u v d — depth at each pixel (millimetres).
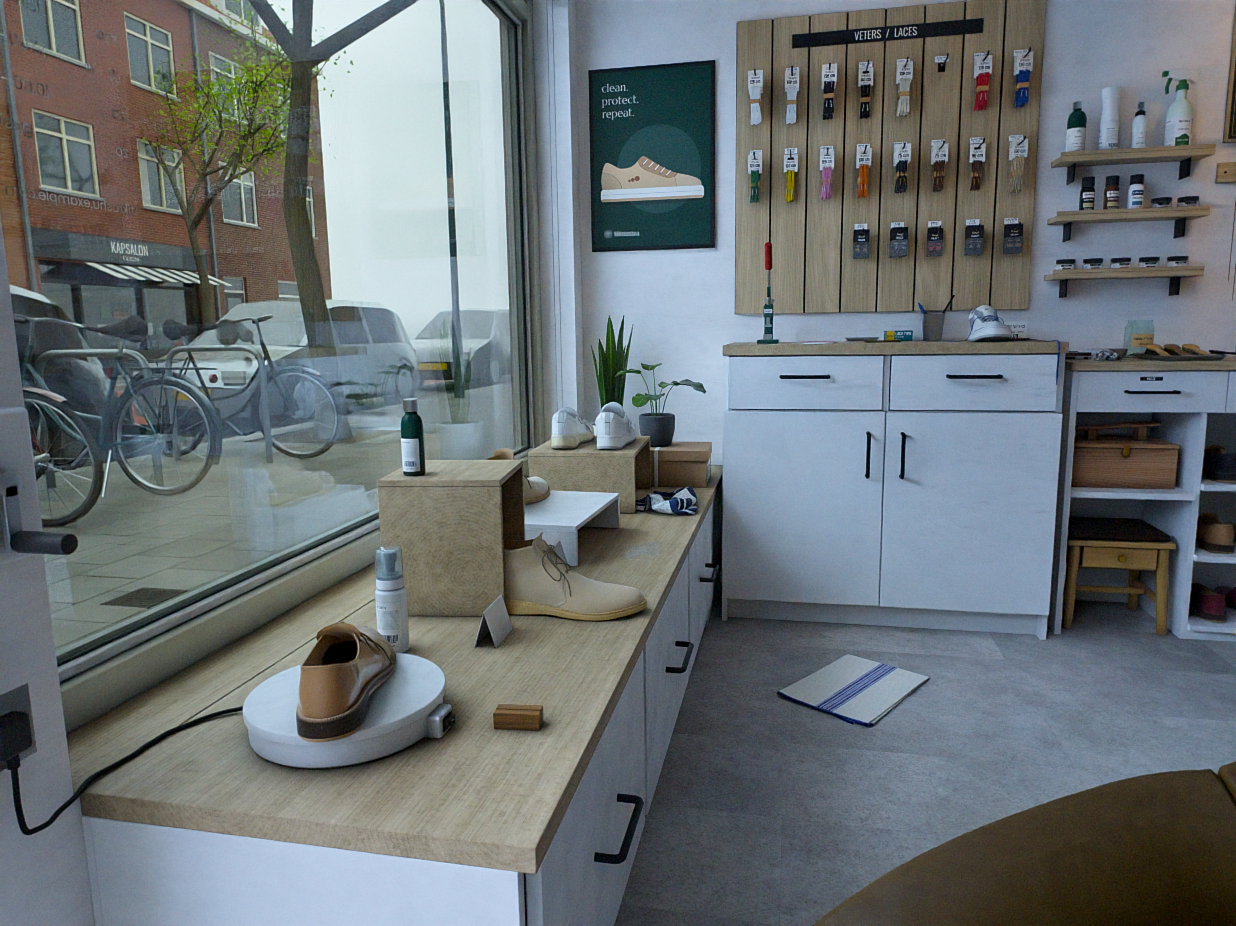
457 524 1448
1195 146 2490
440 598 1471
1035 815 421
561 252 2947
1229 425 2673
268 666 1264
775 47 2773
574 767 963
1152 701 2087
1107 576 2821
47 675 887
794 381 2520
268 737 963
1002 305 2749
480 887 835
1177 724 1967
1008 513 2450
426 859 843
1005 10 2626
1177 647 2428
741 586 2654
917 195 2763
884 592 2562
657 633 1547
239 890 900
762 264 2890
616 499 2078
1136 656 2368
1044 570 2453
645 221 2957
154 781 946
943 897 396
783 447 2558
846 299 2849
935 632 2574
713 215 2905
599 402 3111
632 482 2253
